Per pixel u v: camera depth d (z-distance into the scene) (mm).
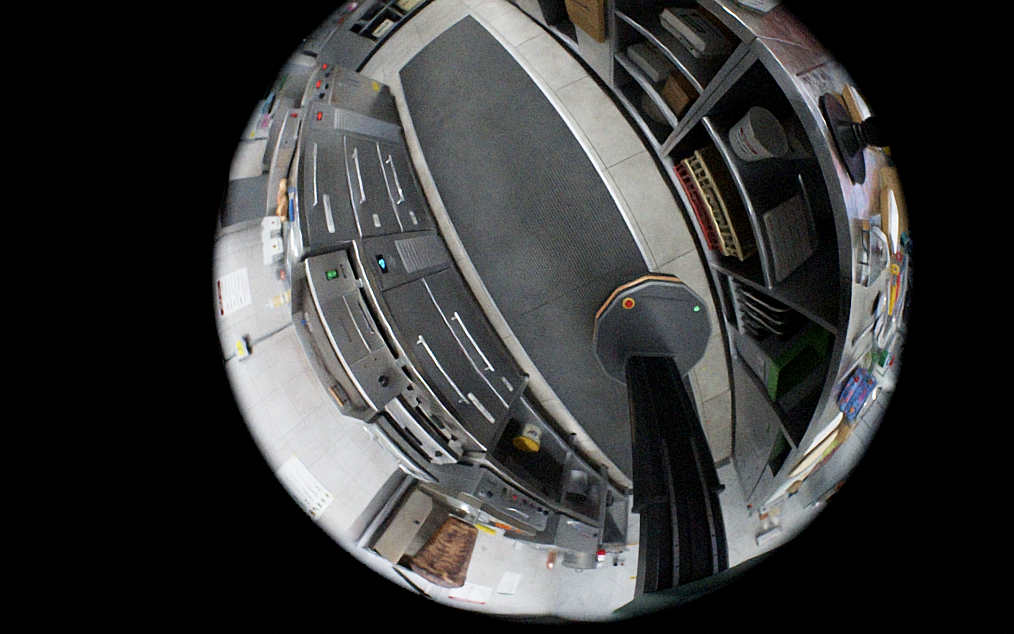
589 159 972
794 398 420
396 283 720
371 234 662
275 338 318
